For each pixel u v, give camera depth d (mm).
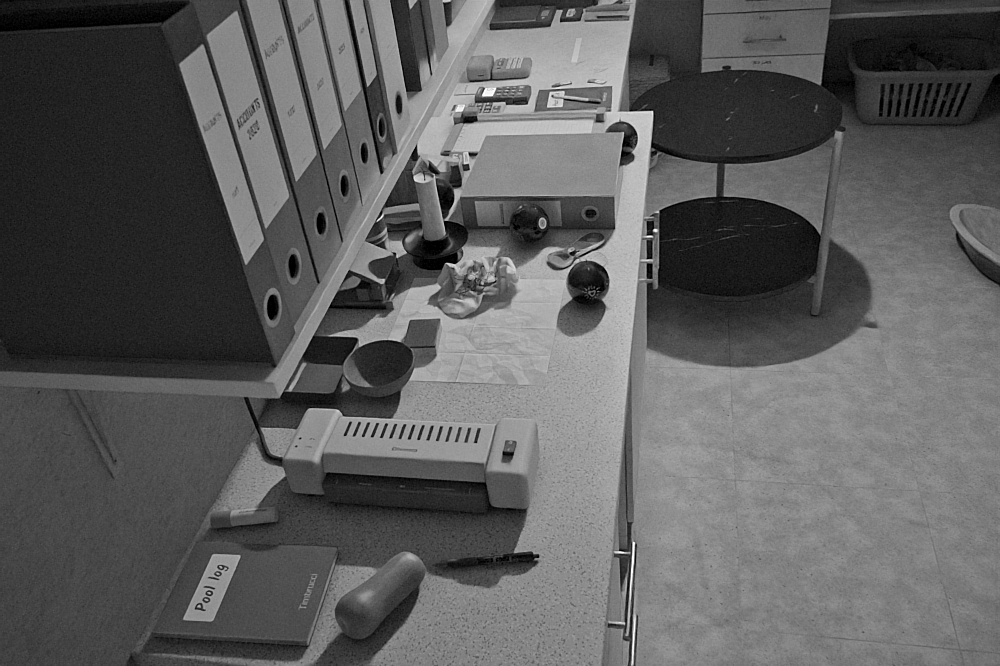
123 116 678
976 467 2301
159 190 715
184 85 655
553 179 1842
